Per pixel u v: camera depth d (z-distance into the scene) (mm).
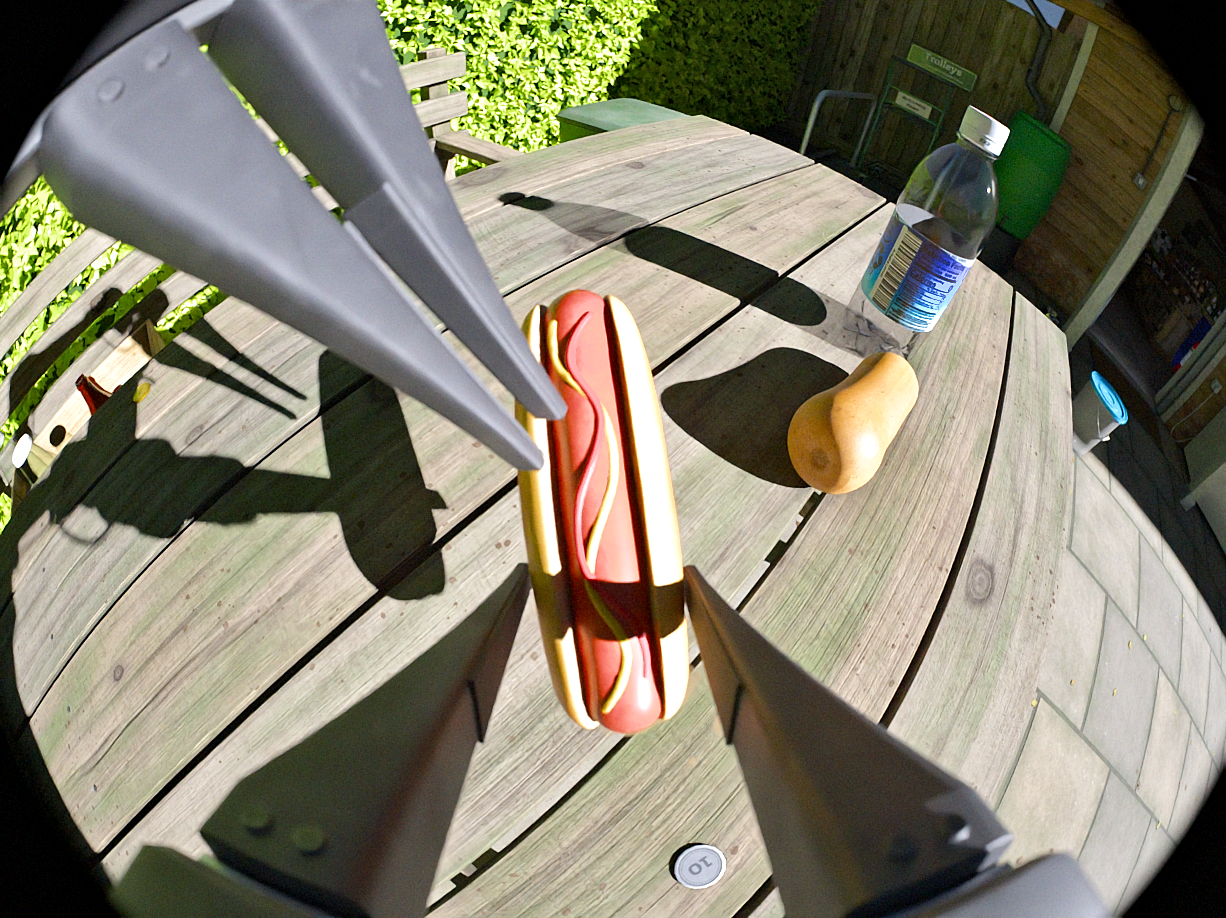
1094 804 610
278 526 224
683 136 596
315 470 246
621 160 512
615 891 147
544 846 158
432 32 995
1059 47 1027
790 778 55
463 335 103
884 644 220
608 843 161
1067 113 1330
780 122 2941
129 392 262
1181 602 1003
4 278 314
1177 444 1711
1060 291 2145
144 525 205
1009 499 284
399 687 73
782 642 220
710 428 289
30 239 341
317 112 53
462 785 69
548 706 195
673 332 333
